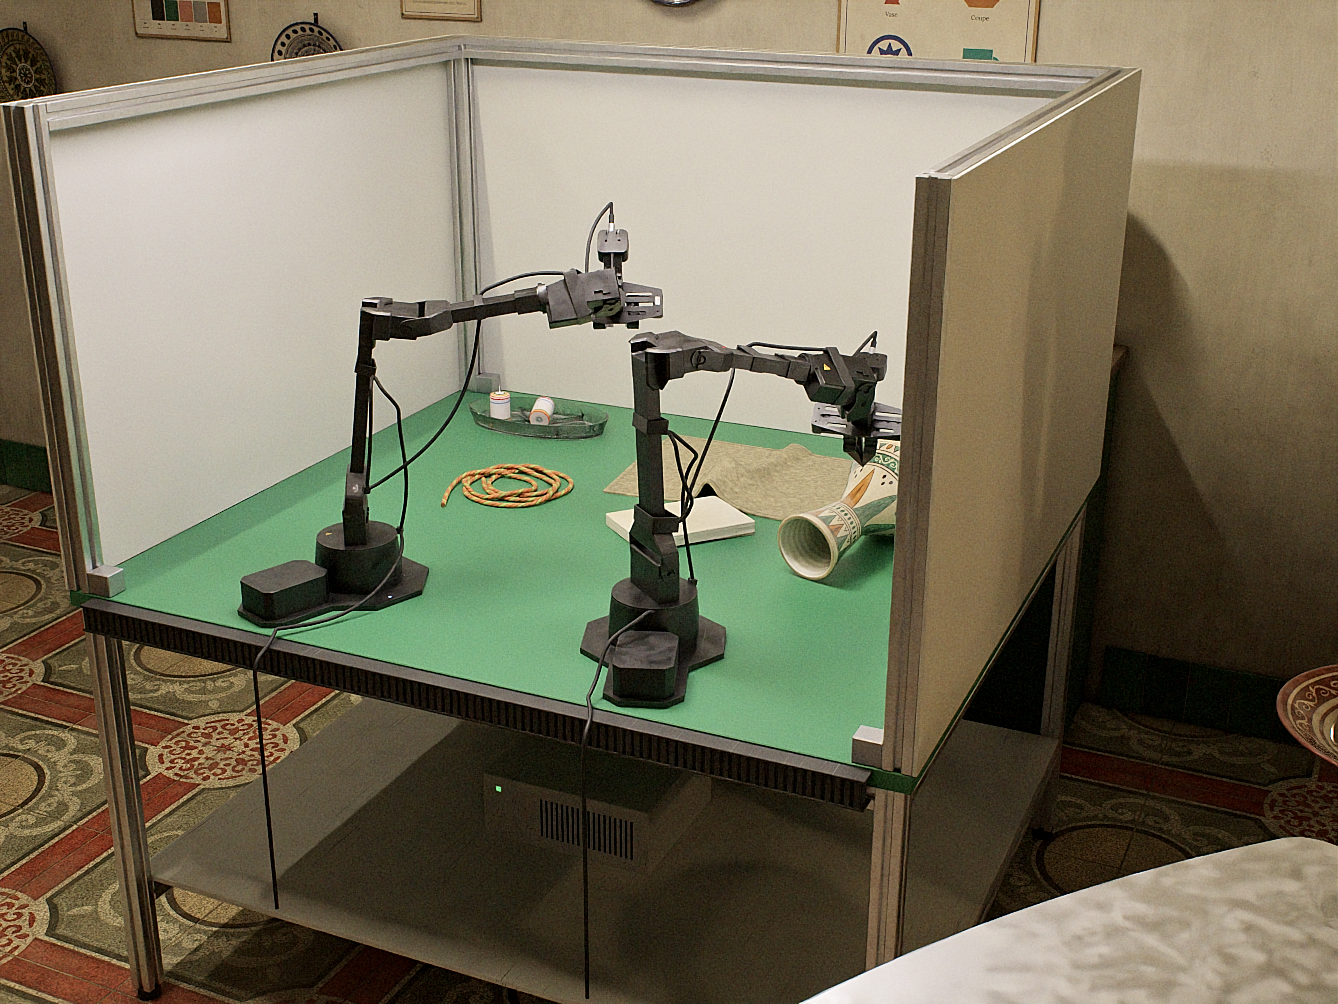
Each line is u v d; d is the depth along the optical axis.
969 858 2.806
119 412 2.576
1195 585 3.635
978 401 2.018
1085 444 2.834
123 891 2.729
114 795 2.665
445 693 2.248
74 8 4.438
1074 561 3.066
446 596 2.518
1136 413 3.567
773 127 3.084
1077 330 2.588
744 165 3.132
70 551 2.504
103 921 3.012
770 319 3.214
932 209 1.790
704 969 2.517
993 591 2.286
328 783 3.024
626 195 3.254
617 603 2.310
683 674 2.257
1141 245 3.448
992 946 1.357
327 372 3.069
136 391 2.604
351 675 2.313
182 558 2.651
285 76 2.776
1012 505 2.318
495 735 3.196
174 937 2.968
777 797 2.987
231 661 2.402
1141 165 3.396
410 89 3.179
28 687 3.872
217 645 2.398
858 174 3.046
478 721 2.239
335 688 2.328
